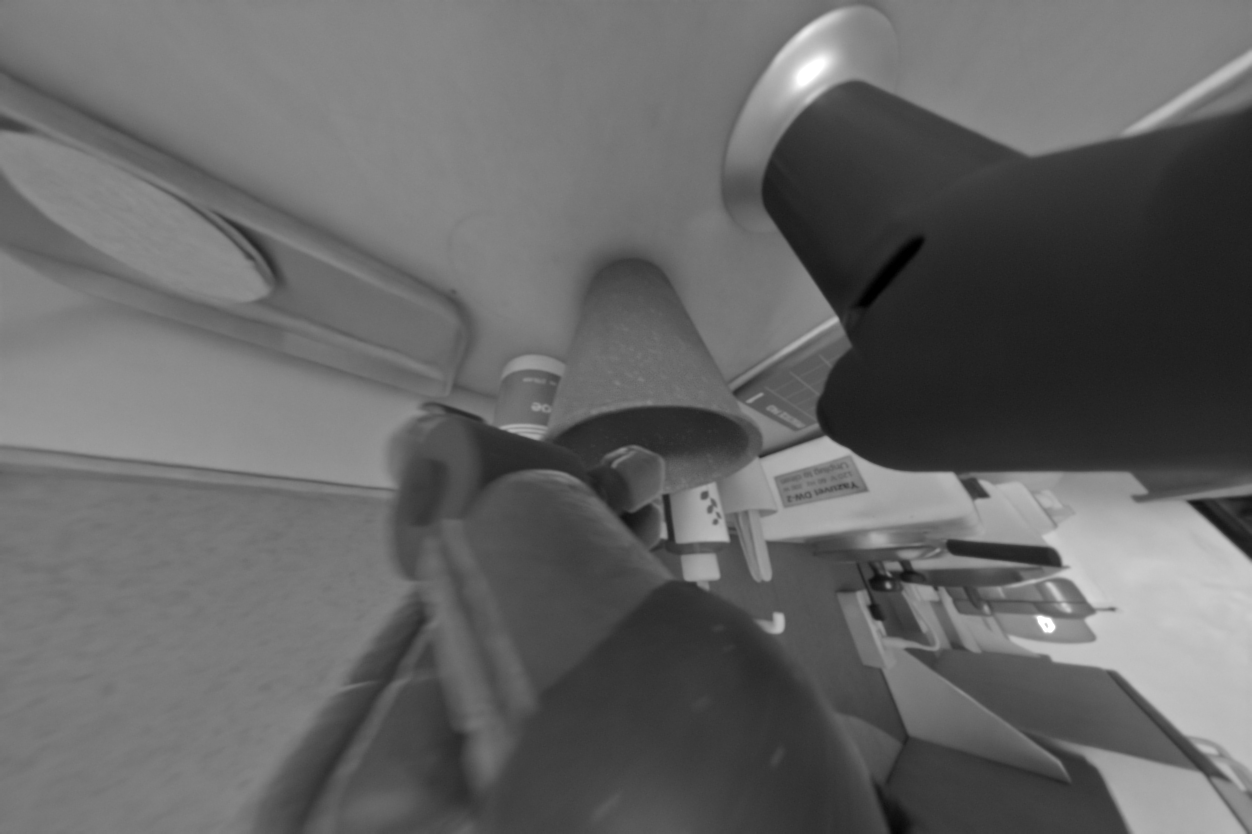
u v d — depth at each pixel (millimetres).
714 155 99
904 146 55
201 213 102
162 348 127
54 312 113
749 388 207
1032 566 406
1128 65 84
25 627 94
